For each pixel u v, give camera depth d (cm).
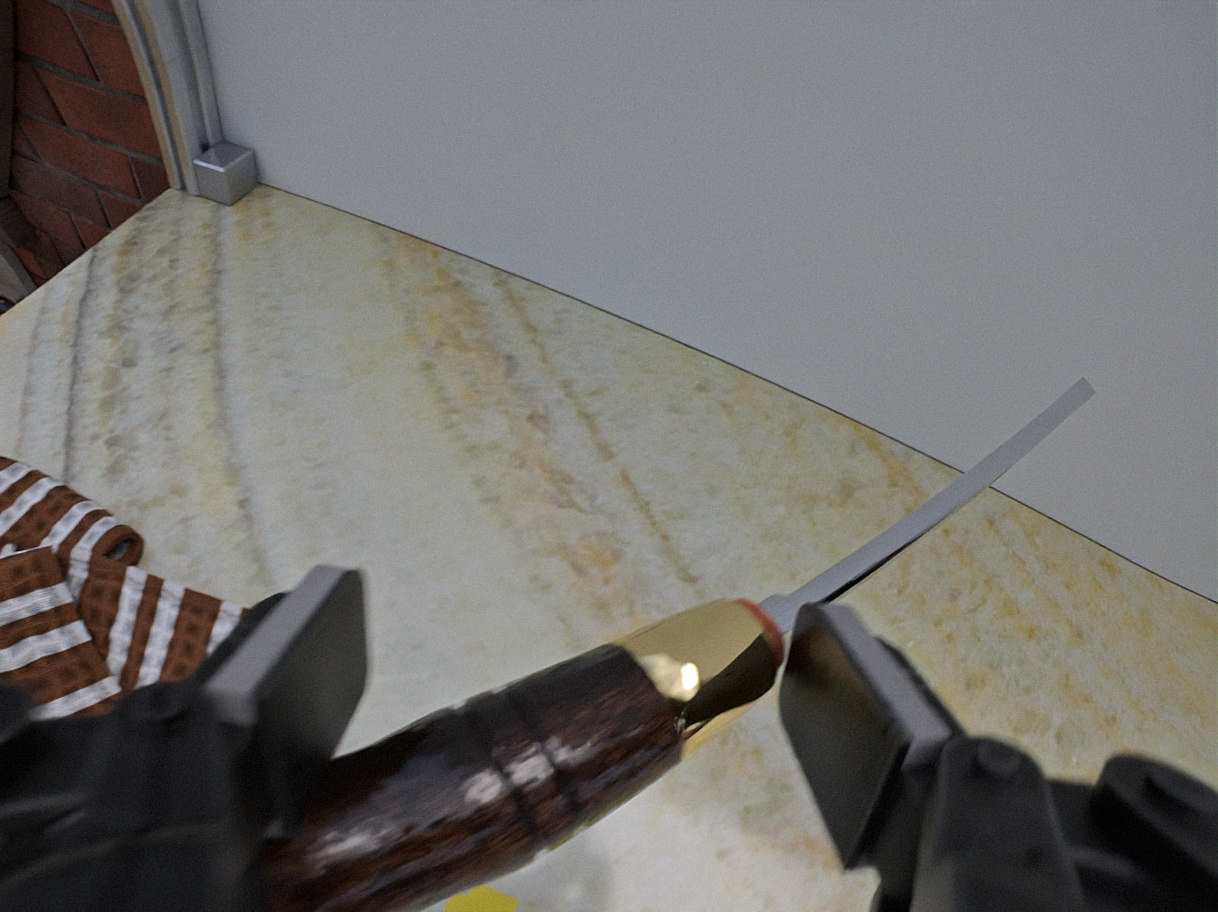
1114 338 21.8
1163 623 27.3
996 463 13.3
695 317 30.7
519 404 28.3
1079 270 20.7
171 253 30.4
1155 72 15.3
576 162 26.9
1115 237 19.1
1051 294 22.0
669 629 9.4
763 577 25.4
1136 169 17.2
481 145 27.9
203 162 31.3
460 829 6.9
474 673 21.3
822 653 8.5
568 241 30.3
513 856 7.2
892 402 29.6
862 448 30.4
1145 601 28.0
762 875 18.5
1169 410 22.6
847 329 27.7
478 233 32.0
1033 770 5.1
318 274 31.0
